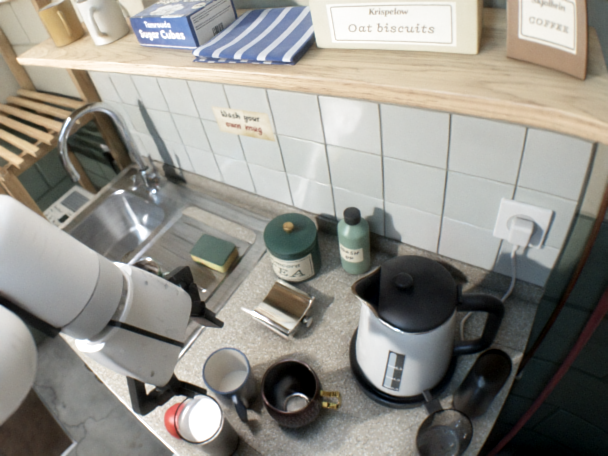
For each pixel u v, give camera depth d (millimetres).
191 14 533
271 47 457
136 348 338
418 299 443
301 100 673
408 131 556
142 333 335
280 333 673
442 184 563
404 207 648
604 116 196
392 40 369
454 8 308
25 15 1274
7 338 213
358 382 556
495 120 446
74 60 744
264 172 878
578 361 473
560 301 467
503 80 279
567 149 378
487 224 537
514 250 492
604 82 216
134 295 350
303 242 722
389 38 370
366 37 387
